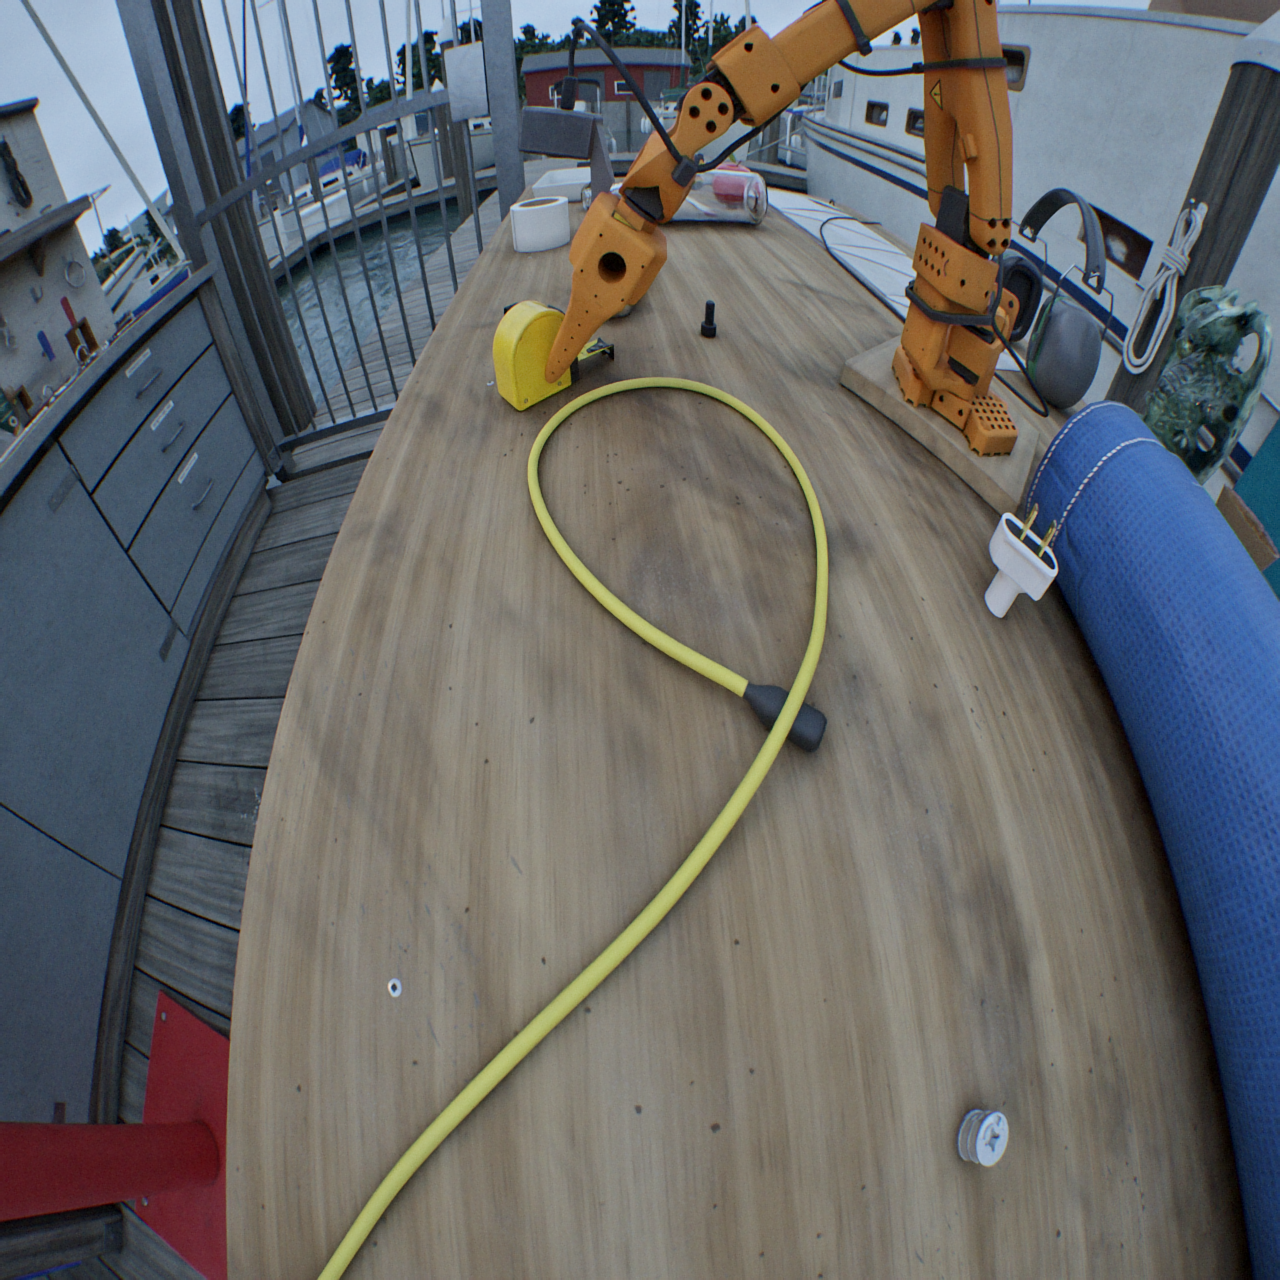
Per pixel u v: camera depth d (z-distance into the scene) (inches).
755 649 7.00
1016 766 5.62
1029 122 43.24
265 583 52.18
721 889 5.25
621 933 5.03
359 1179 3.21
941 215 6.74
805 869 5.29
